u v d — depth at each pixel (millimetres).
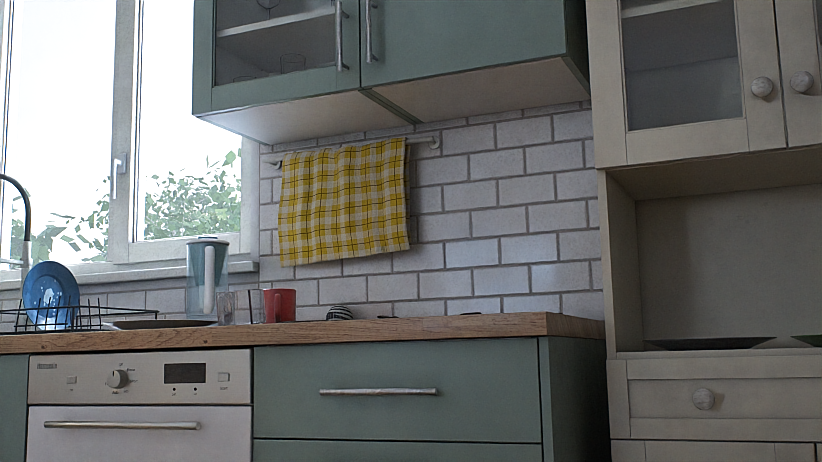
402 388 1486
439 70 1874
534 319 1430
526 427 1428
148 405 1765
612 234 1662
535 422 1423
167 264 2693
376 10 1960
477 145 2179
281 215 2302
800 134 1496
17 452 1877
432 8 1902
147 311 2281
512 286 2091
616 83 1642
